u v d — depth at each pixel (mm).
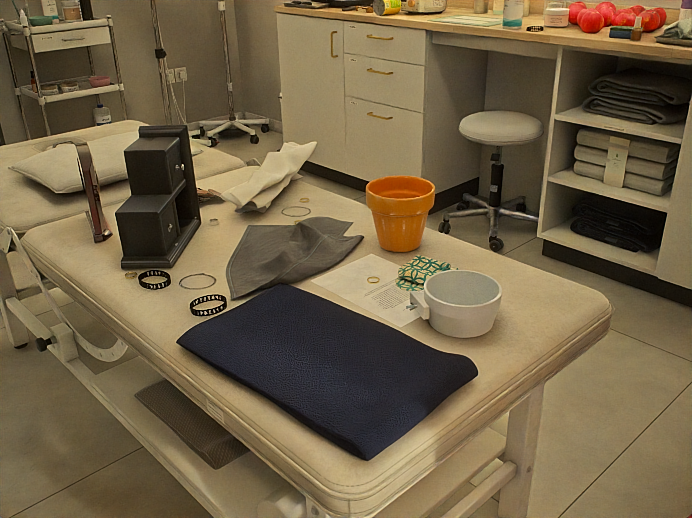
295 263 1307
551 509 1592
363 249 1427
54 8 3541
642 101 2335
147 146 1399
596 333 1214
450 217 2982
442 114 3023
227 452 1442
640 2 2570
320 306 1176
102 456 1784
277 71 4330
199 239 1489
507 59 3047
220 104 4606
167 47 4214
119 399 1659
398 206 1334
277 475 1419
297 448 909
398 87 2988
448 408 971
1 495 1668
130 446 1816
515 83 3056
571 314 1189
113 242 1485
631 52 2188
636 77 2424
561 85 2459
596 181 2534
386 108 3083
